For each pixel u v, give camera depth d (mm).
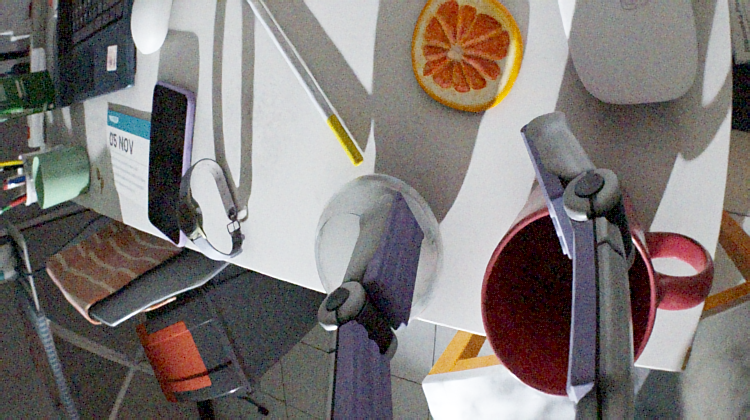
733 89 299
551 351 201
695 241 179
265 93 342
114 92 459
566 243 81
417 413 1282
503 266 208
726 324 260
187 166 402
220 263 640
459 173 276
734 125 307
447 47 255
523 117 247
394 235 108
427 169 286
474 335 505
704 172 192
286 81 329
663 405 302
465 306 293
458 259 289
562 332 218
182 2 375
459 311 297
